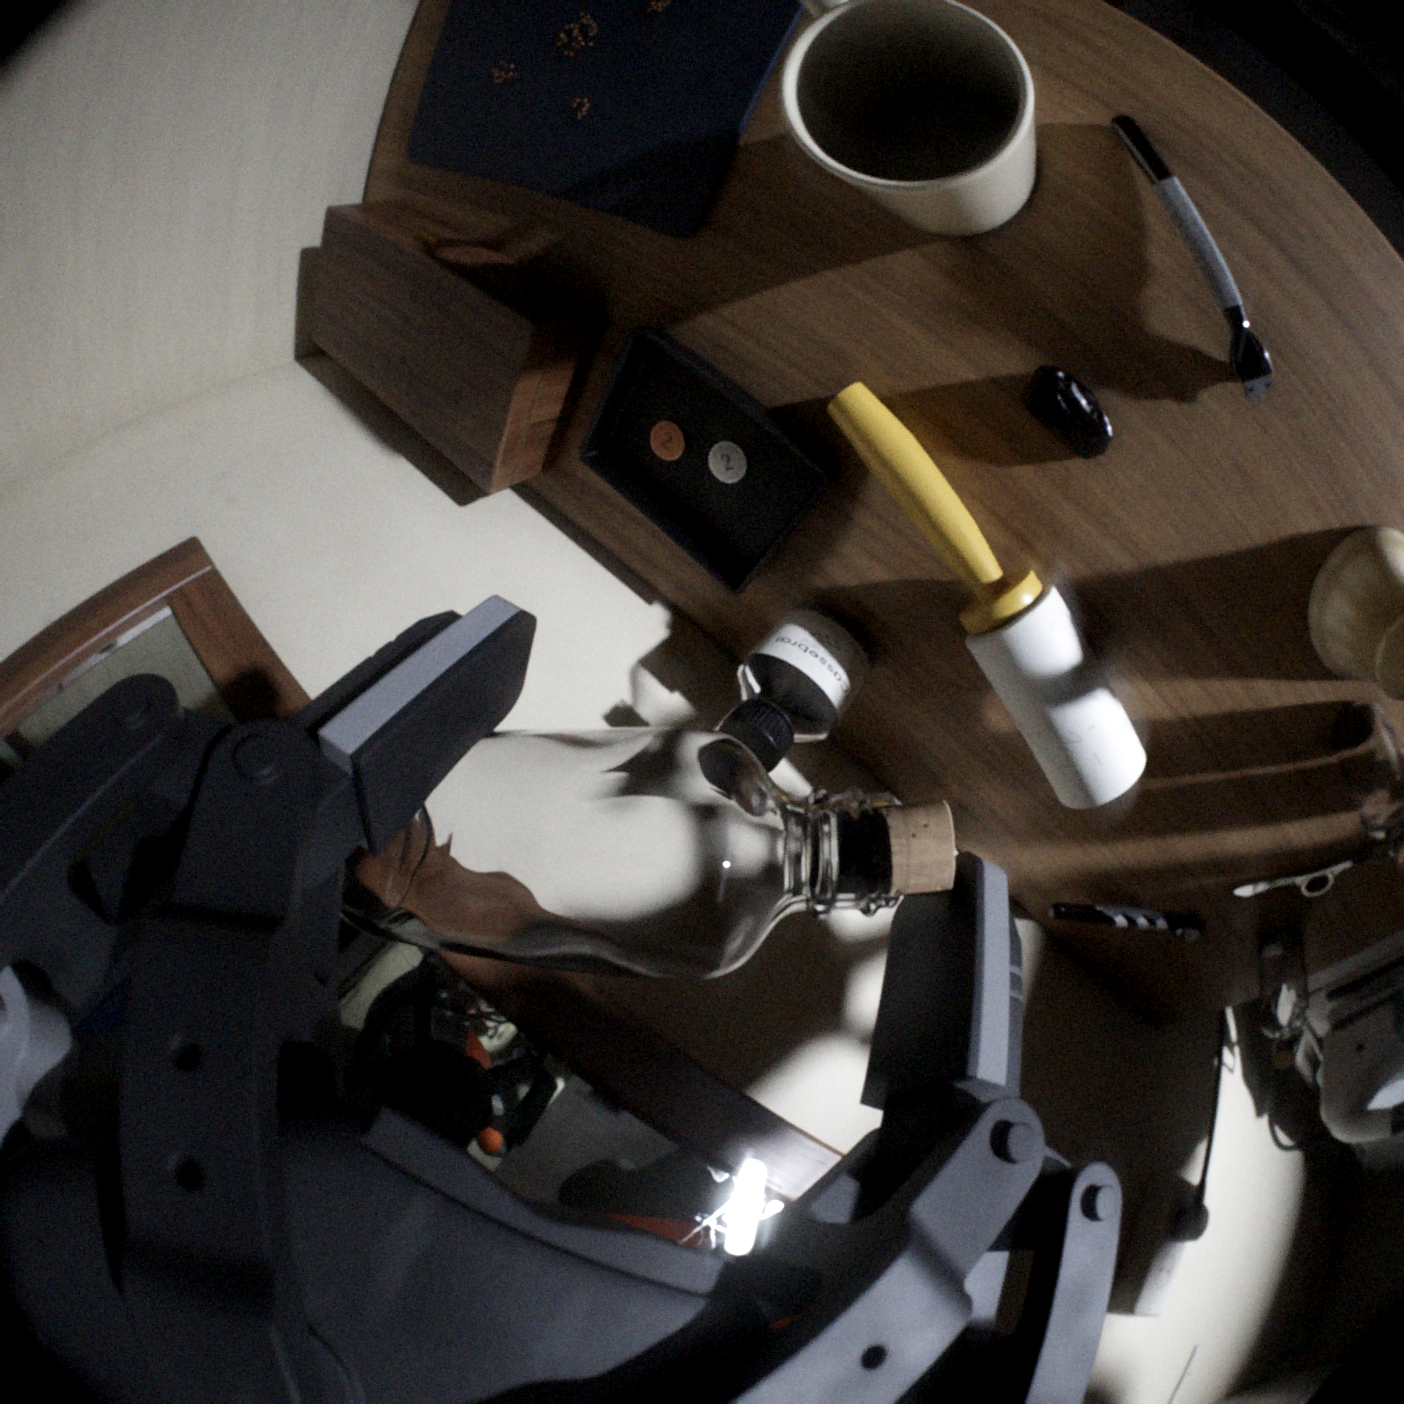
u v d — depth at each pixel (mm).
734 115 180
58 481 221
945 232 171
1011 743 306
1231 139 76
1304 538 154
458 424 317
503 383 280
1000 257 175
